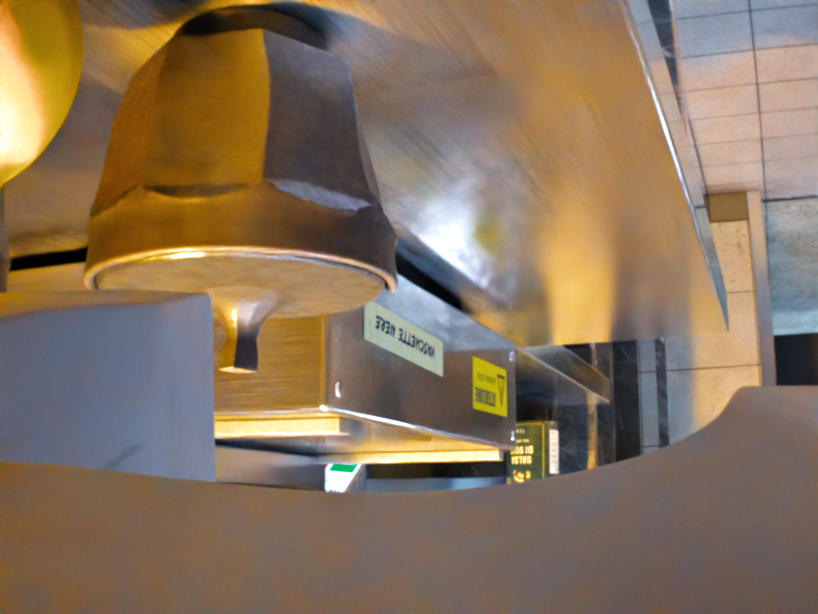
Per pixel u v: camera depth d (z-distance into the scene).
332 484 1.410
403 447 0.695
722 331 0.797
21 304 0.091
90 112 0.350
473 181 0.431
